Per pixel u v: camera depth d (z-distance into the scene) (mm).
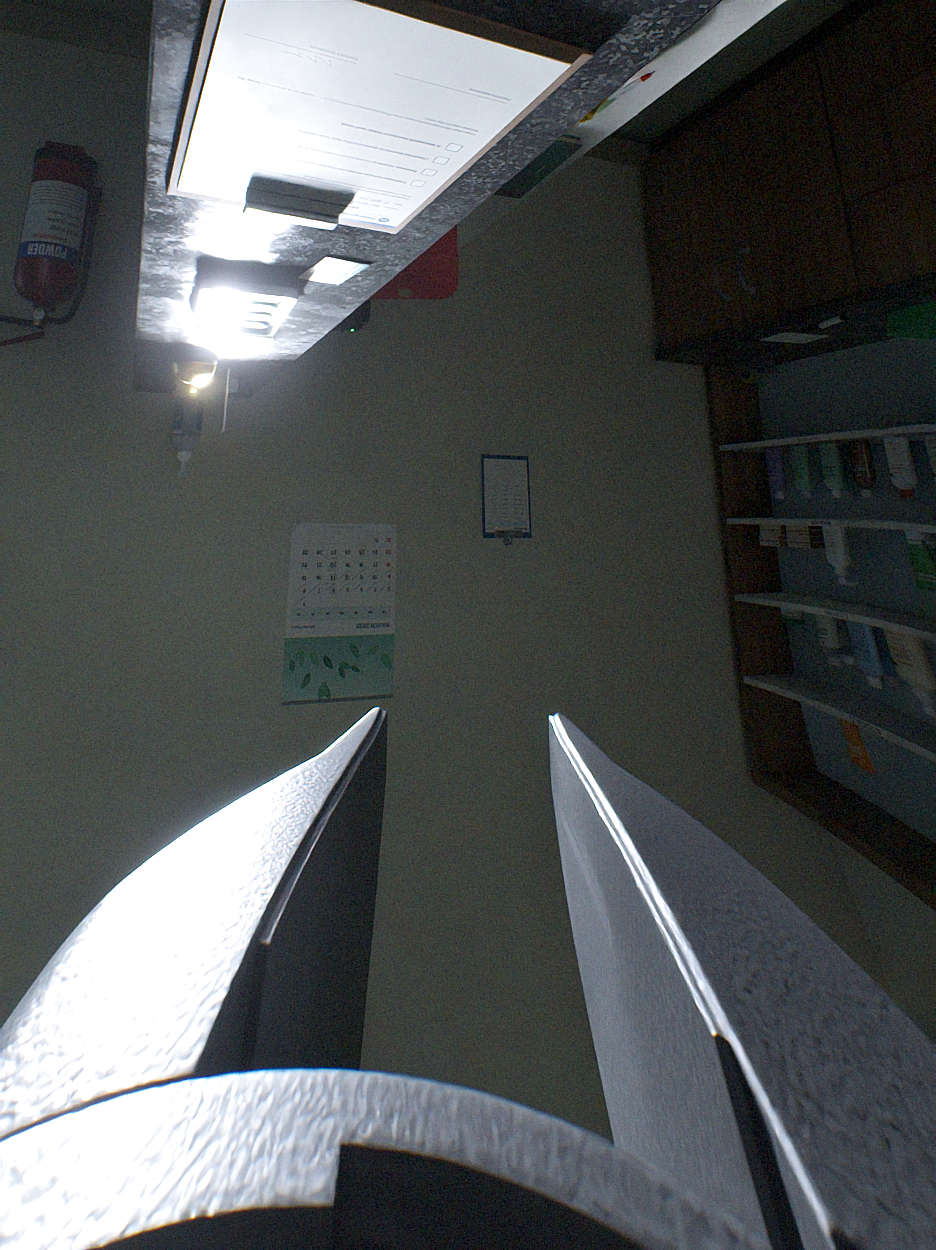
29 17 1975
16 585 1607
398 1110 54
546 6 396
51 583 1633
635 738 2053
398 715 1832
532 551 2098
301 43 423
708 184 2315
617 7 396
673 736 2098
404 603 1919
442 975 1727
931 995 2070
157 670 1662
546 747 1950
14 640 1578
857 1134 61
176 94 486
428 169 577
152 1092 57
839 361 2245
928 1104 65
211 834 81
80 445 1737
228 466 1850
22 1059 62
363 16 399
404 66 443
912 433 1820
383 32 412
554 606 2075
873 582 2062
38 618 1605
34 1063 61
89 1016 63
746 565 2309
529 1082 1759
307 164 572
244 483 1853
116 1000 63
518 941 1802
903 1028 69
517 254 2375
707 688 2185
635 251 2568
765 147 2108
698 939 70
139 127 2016
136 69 2060
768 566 2341
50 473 1696
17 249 1808
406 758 1809
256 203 644
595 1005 101
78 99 1973
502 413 2188
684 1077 72
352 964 98
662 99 2422
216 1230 52
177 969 64
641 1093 86
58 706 1575
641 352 2451
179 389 1605
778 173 2051
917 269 1636
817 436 2050
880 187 1745
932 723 1944
